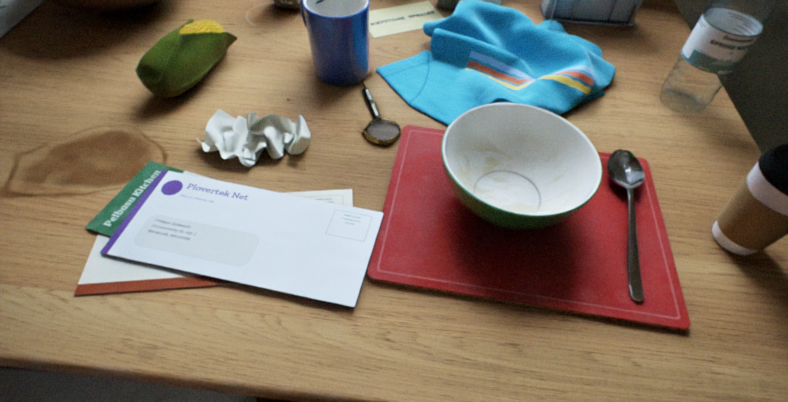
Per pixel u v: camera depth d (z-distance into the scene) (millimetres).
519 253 421
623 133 548
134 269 395
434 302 391
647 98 596
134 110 530
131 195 445
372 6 716
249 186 464
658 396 349
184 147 495
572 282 404
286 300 385
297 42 639
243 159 480
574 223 447
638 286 402
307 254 407
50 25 635
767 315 399
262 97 557
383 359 357
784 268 433
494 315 386
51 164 469
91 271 391
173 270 396
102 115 522
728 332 387
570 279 405
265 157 492
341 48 533
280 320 373
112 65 583
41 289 380
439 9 721
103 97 542
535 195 458
